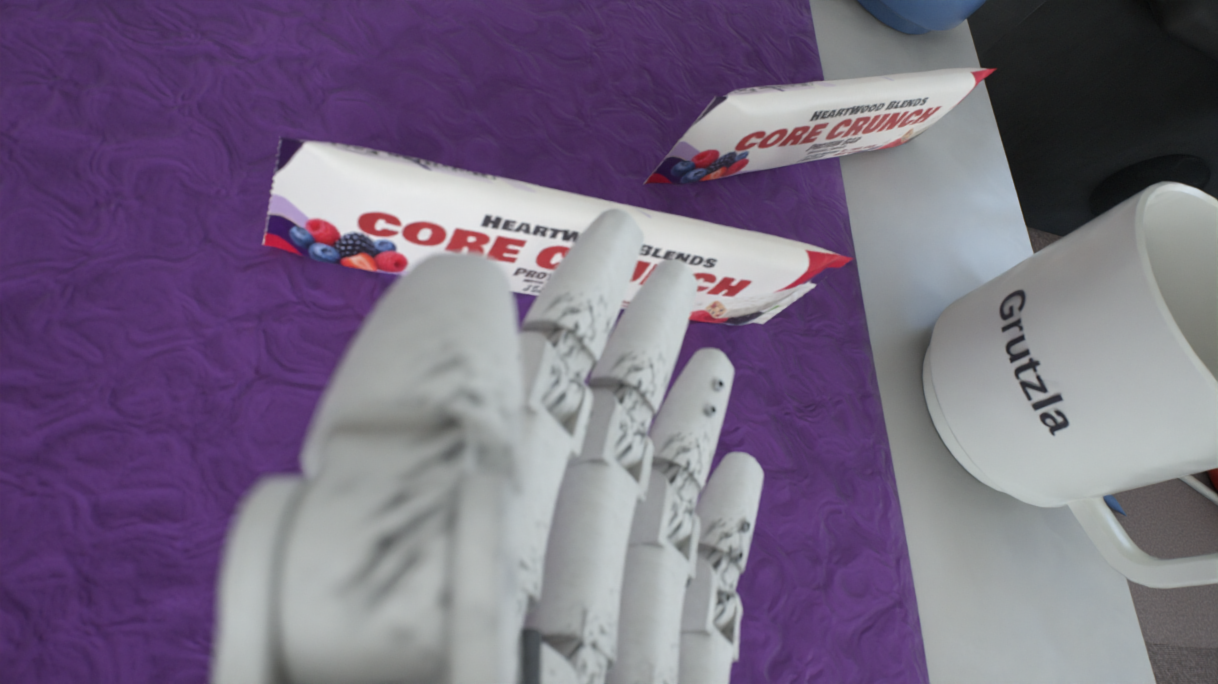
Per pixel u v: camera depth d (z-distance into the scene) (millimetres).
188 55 211
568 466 134
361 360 55
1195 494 776
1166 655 670
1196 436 216
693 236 207
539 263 203
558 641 114
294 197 181
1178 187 241
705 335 251
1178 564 237
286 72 222
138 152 195
